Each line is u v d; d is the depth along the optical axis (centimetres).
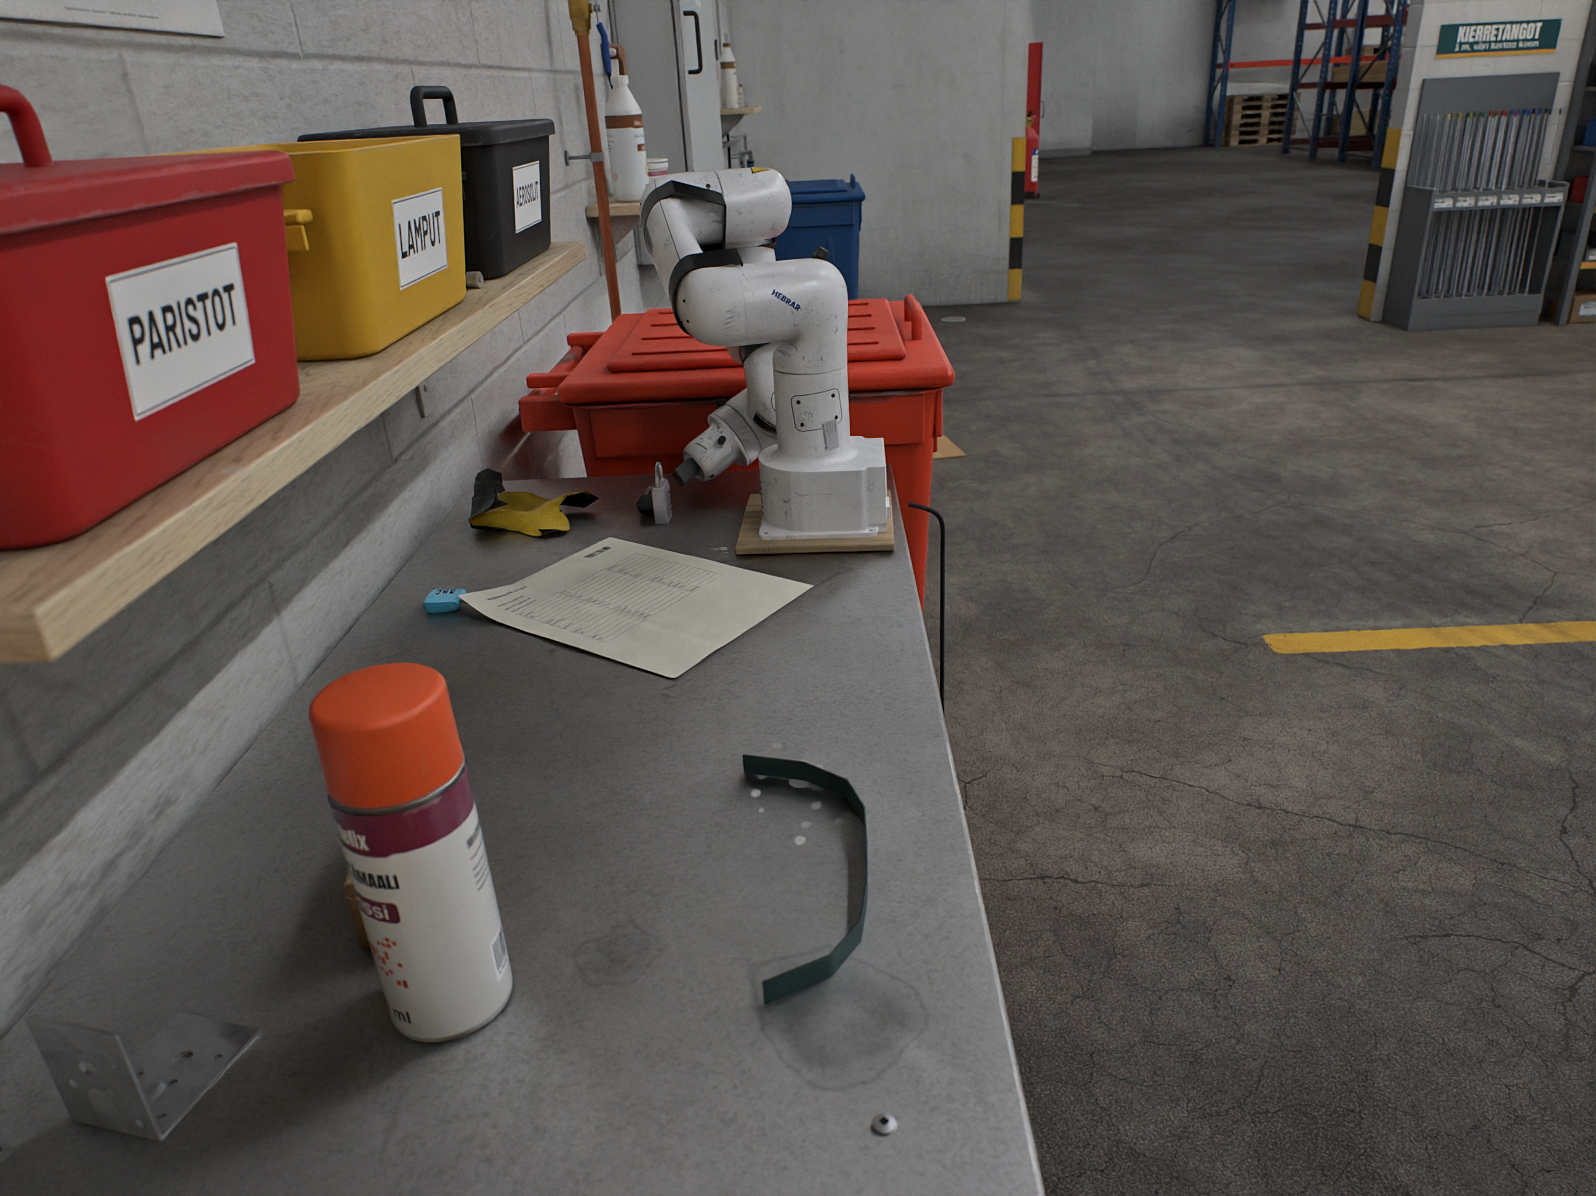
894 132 676.1
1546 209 576.3
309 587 98.7
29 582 39.8
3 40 64.0
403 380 71.2
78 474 43.0
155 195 46.1
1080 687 263.6
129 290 45.5
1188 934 186.7
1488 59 560.7
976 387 524.5
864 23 650.6
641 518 127.8
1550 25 553.8
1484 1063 160.1
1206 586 311.7
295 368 61.2
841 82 664.1
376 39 119.3
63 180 40.7
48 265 40.6
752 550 115.9
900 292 717.3
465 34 150.2
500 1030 58.2
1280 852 205.1
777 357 113.6
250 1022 59.6
